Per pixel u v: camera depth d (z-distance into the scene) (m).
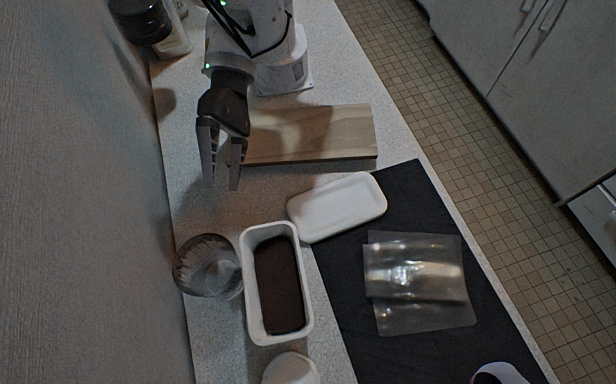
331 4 0.839
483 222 1.363
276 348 0.481
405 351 0.474
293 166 0.622
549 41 1.164
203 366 0.473
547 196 1.409
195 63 0.755
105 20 0.587
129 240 0.419
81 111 0.401
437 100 1.666
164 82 0.731
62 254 0.289
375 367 0.466
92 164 0.387
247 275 0.455
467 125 1.590
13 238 0.243
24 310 0.233
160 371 0.393
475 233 1.342
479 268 0.525
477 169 1.478
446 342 0.477
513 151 1.516
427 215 0.568
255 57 0.480
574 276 1.254
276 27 0.437
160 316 0.438
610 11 0.956
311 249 0.548
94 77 0.468
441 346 0.475
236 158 0.528
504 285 1.246
